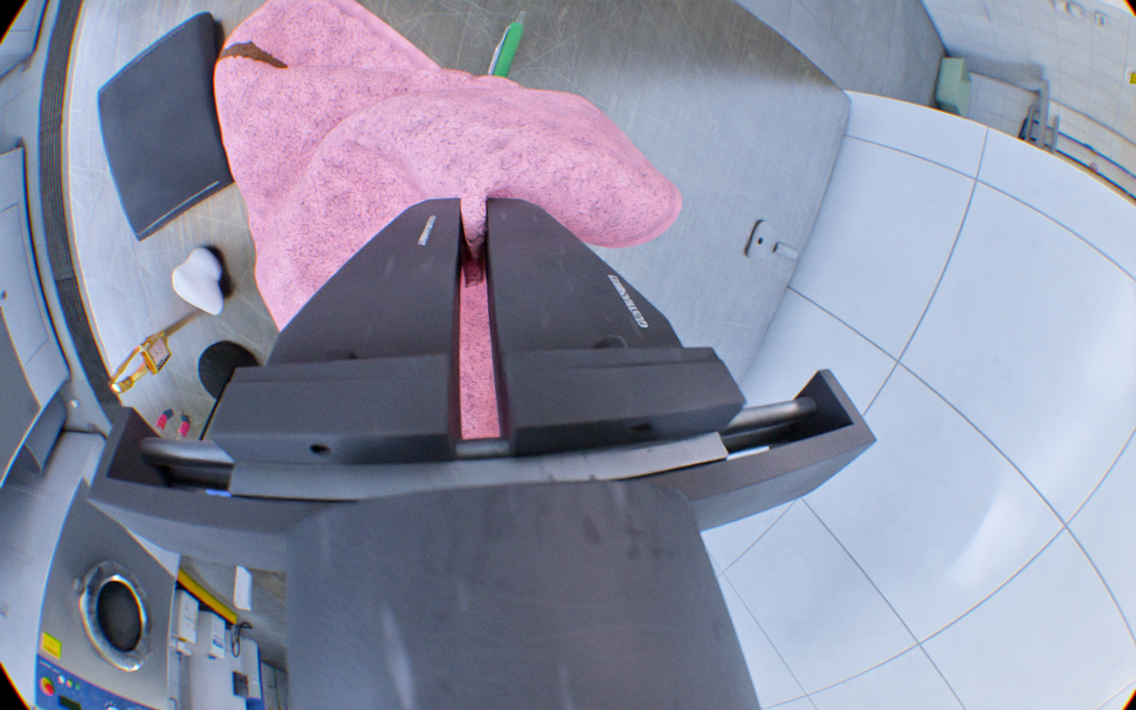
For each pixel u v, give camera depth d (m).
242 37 0.079
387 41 0.131
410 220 0.087
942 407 0.226
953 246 0.208
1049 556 0.091
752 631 0.402
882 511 0.273
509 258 0.080
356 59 0.130
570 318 0.068
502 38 0.149
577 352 0.053
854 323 0.316
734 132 0.241
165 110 0.079
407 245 0.078
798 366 0.384
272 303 0.143
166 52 0.059
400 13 0.125
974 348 0.197
